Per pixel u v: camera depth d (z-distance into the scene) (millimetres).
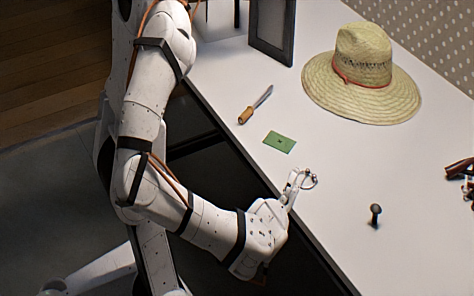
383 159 2068
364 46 2251
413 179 1994
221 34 2641
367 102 2241
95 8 4636
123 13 1839
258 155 2113
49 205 3181
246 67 2493
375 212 1840
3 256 2953
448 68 2352
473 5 2214
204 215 1525
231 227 1537
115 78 1904
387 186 1977
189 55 1606
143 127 1515
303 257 2859
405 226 1854
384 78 2268
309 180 2014
